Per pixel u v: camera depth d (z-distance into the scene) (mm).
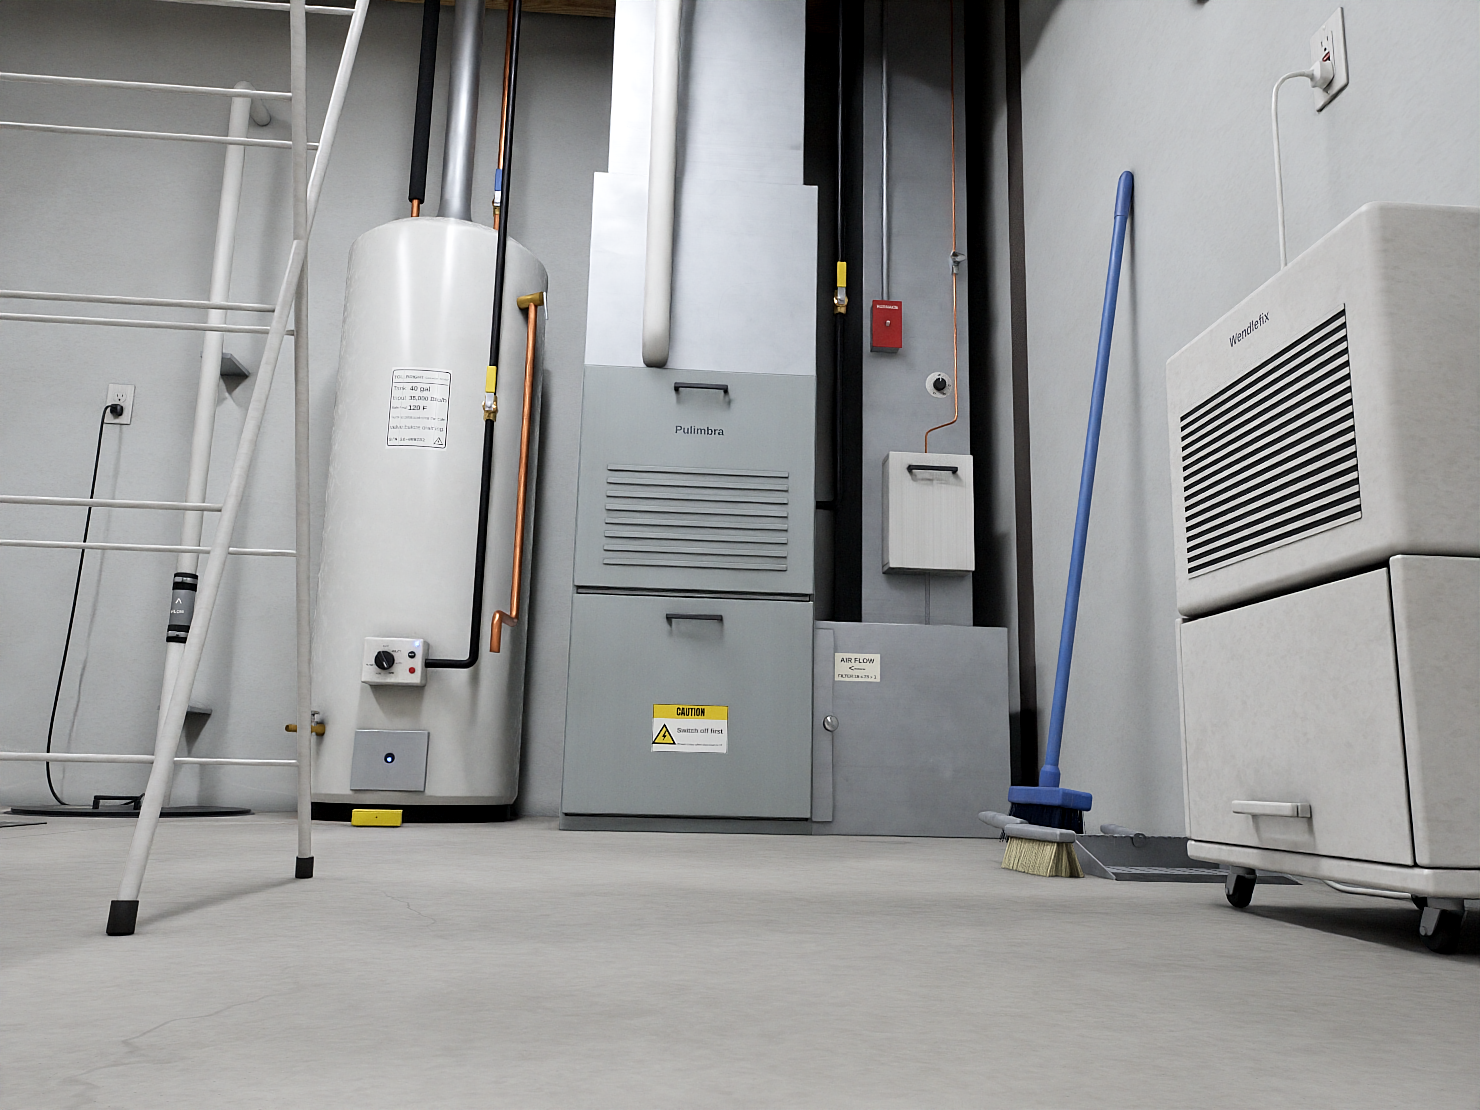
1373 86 1470
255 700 3081
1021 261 2879
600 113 3488
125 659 3074
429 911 970
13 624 3069
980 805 2474
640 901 1082
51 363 3210
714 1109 415
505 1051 493
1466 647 872
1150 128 2141
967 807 2471
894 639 2528
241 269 3305
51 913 907
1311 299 1013
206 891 1085
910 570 2758
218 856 1499
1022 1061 498
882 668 2514
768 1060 488
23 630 3068
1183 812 1904
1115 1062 501
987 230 3194
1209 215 1895
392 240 2774
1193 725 1197
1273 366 1068
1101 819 2242
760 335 2628
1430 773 851
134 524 3144
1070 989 676
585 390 2535
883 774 2470
